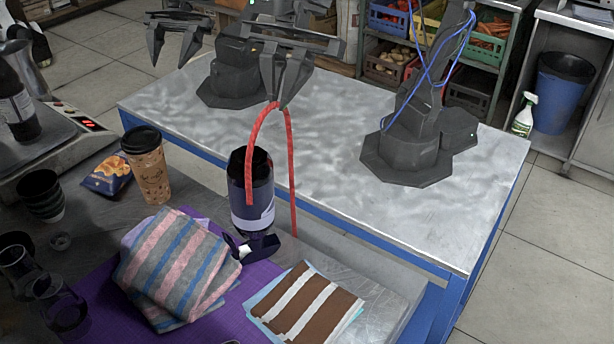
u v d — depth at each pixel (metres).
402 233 0.812
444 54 0.828
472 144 1.009
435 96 0.856
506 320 1.629
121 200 0.923
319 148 1.006
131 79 3.063
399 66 2.668
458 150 0.991
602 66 2.441
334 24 3.050
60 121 0.989
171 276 0.707
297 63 0.586
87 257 0.802
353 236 1.966
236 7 3.251
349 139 1.033
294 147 1.008
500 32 2.413
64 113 1.087
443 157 0.971
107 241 0.834
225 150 0.998
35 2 3.701
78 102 2.831
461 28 0.758
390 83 2.780
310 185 0.911
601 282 1.752
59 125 0.977
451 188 0.907
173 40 3.570
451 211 0.855
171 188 0.954
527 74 2.329
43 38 3.268
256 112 1.118
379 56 2.940
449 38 0.769
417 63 2.796
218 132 1.051
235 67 1.133
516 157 0.988
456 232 0.813
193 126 1.070
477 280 1.780
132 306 0.722
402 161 0.922
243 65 1.125
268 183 0.672
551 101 2.252
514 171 0.950
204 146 1.009
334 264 0.803
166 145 2.466
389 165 0.948
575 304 1.673
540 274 1.794
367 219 0.839
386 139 0.926
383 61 2.717
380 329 0.701
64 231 0.820
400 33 2.551
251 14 1.121
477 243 0.792
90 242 0.831
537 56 2.462
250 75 1.135
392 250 0.824
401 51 2.980
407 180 0.911
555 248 1.902
